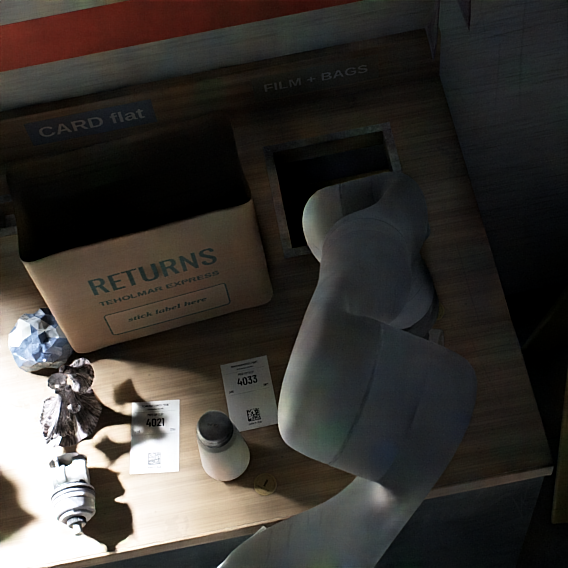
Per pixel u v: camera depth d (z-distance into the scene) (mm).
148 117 1584
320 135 1590
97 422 1425
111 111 1559
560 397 2298
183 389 1435
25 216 1373
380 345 691
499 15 1559
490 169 1884
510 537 1616
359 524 739
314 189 1777
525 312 2369
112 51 1489
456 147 1563
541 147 1854
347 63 1558
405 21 1537
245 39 1513
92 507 1340
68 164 1338
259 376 1433
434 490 1351
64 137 1590
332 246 886
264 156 1583
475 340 1431
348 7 1494
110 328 1431
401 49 1553
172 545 1359
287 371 723
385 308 835
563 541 2167
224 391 1429
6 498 1390
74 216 1427
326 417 675
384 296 830
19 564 1352
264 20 1488
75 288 1331
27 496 1389
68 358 1469
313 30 1521
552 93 1733
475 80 1673
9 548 1362
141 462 1395
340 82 1591
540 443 1364
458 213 1516
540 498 2208
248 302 1459
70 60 1490
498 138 1811
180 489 1377
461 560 1677
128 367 1456
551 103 1755
